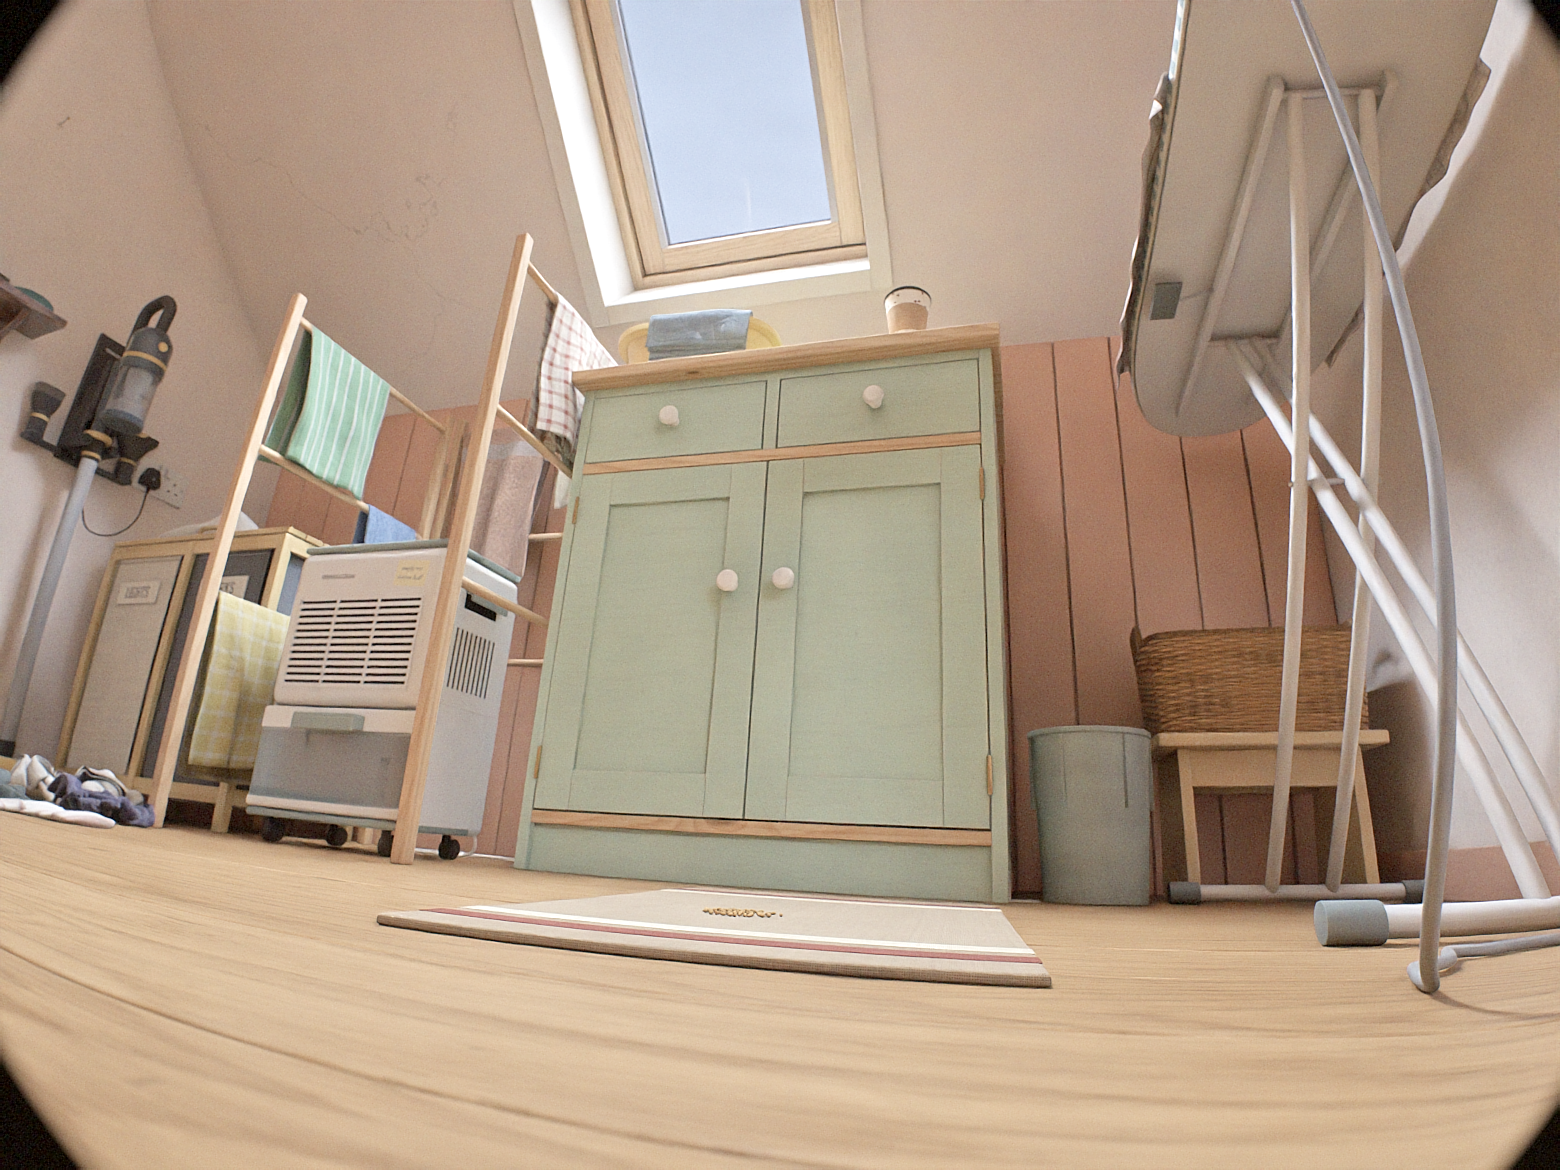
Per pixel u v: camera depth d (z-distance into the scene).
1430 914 0.277
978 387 1.298
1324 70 0.473
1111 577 1.583
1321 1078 0.190
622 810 1.215
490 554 1.847
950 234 1.726
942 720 1.144
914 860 1.095
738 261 2.074
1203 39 0.790
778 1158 0.142
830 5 1.715
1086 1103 0.178
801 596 1.264
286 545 1.592
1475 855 0.937
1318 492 0.903
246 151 1.951
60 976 0.199
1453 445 1.001
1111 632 1.548
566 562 1.393
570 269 1.943
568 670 1.320
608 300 1.977
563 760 1.268
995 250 1.723
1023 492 1.690
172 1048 0.157
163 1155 0.103
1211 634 1.225
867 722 1.171
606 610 1.349
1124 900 1.040
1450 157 0.877
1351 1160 0.131
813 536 1.294
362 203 1.963
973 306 1.790
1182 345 1.308
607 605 1.351
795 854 1.140
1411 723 1.151
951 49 1.548
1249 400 1.433
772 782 1.170
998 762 1.098
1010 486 1.702
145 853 0.685
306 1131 0.127
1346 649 1.163
